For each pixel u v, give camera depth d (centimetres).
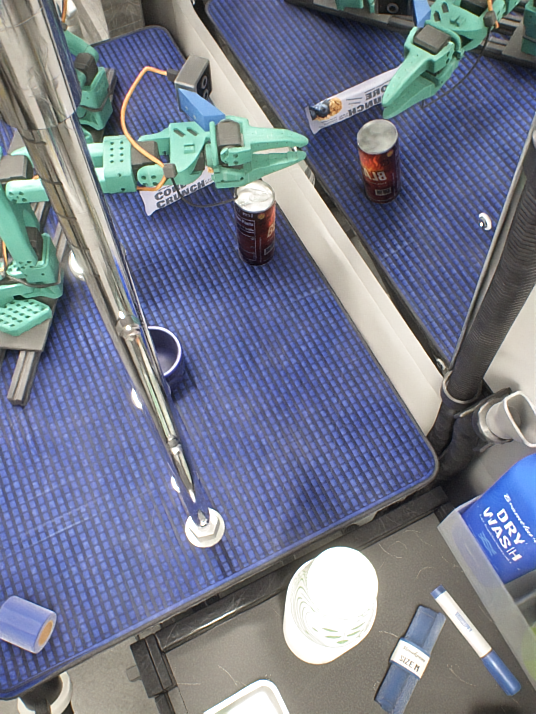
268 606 80.7
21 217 73.8
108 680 161.8
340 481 80.6
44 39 19.4
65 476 81.2
